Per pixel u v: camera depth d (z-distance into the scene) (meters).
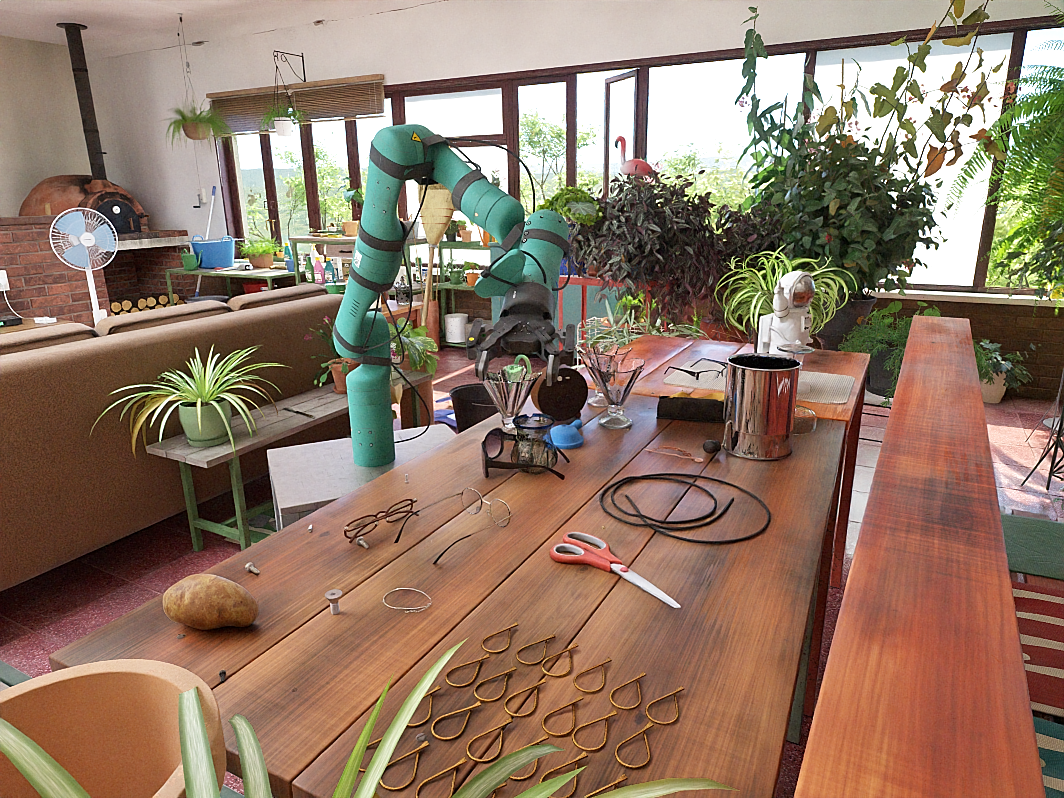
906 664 0.486
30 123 6.937
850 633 0.520
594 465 1.244
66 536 2.131
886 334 2.779
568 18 4.797
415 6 5.324
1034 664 1.117
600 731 0.636
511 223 1.125
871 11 3.973
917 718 0.436
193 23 6.303
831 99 4.278
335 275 6.143
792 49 4.232
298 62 5.987
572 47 4.836
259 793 0.355
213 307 2.641
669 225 3.116
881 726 0.431
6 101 6.736
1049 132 2.930
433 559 0.937
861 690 0.461
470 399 3.302
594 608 0.822
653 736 0.629
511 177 5.416
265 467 2.786
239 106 6.369
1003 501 2.778
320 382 2.991
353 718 0.656
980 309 4.084
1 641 2.008
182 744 0.356
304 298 3.017
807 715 1.672
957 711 0.442
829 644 1.935
